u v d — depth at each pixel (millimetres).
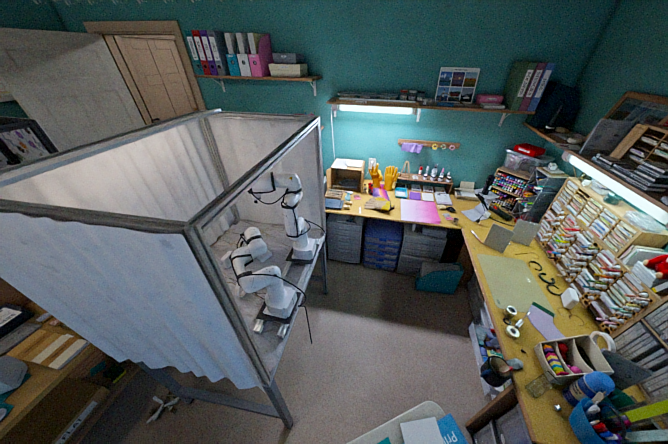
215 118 1378
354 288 2188
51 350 971
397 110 1776
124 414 1416
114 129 2310
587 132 1503
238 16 1830
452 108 1686
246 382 882
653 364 898
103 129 2217
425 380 1580
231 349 728
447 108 1692
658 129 999
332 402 1475
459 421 1406
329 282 2242
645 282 965
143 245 469
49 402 1223
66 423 1155
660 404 670
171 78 3255
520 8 1492
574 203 1376
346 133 2194
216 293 576
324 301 2071
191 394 1329
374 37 1732
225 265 1391
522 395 908
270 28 1833
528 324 1146
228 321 647
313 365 1648
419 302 2073
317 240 1603
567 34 1516
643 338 936
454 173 2203
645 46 1209
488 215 1738
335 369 1629
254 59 1764
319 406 1458
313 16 1734
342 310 2001
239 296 1219
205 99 2285
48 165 658
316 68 1929
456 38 1640
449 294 2144
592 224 1238
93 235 479
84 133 2081
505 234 1485
